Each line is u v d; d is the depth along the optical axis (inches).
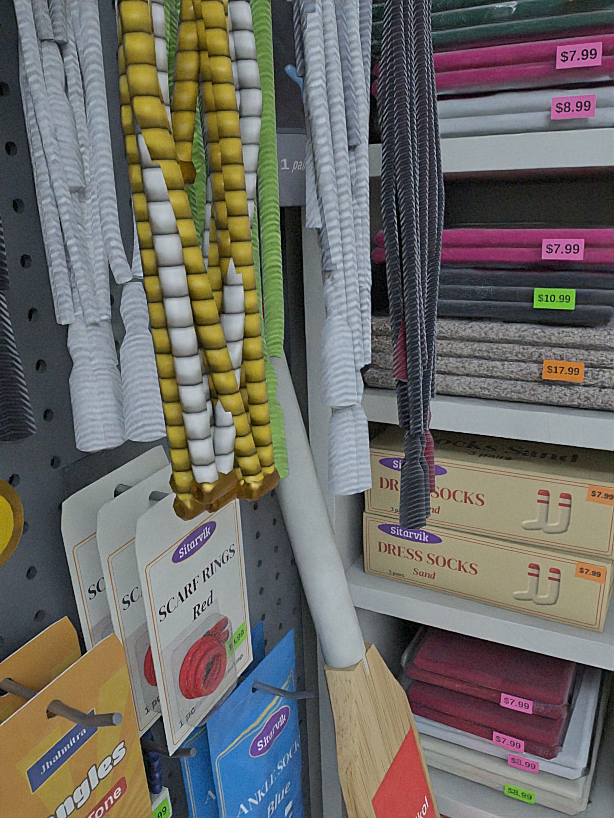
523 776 22.09
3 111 11.50
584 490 18.25
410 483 15.97
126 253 14.64
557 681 21.45
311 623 27.77
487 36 16.39
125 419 12.23
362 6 11.17
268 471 9.51
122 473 13.87
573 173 18.67
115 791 12.73
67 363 13.50
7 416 10.74
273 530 21.92
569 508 18.59
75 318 12.18
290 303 23.37
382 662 20.45
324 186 10.77
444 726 23.17
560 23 15.50
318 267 19.59
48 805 11.10
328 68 10.30
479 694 22.08
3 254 10.37
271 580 22.16
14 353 10.77
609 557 18.42
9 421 10.76
